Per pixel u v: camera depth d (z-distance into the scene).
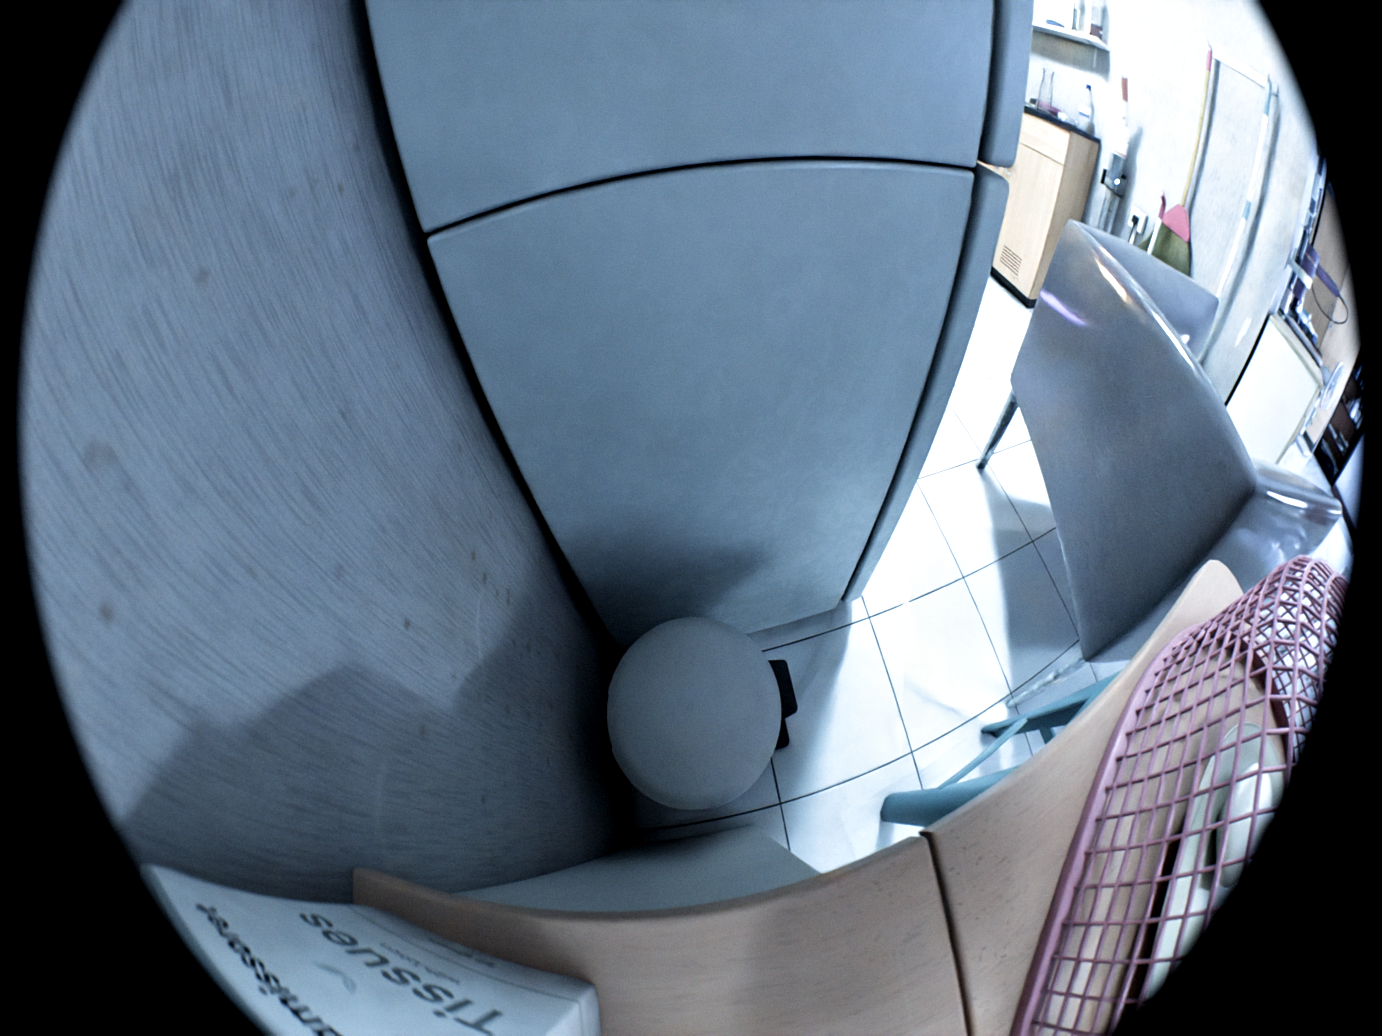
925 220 0.312
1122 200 1.021
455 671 0.270
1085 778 0.089
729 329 0.358
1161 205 0.750
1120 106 0.838
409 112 0.198
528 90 0.213
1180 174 0.642
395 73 0.177
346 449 0.196
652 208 0.282
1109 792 0.073
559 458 0.421
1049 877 0.067
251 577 0.106
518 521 0.481
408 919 0.079
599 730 0.626
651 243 0.299
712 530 0.548
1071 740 0.104
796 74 0.231
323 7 0.125
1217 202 0.486
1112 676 0.298
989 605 0.801
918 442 0.512
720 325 0.354
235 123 0.086
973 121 0.253
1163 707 0.086
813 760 0.665
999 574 0.846
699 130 0.251
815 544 0.627
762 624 0.808
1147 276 0.483
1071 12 0.855
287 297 0.147
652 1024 0.063
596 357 0.354
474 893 0.152
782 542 0.602
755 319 0.356
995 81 0.232
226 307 0.102
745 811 0.616
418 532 0.265
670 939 0.089
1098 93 0.933
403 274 0.276
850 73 0.231
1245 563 0.164
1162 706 0.087
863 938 0.080
